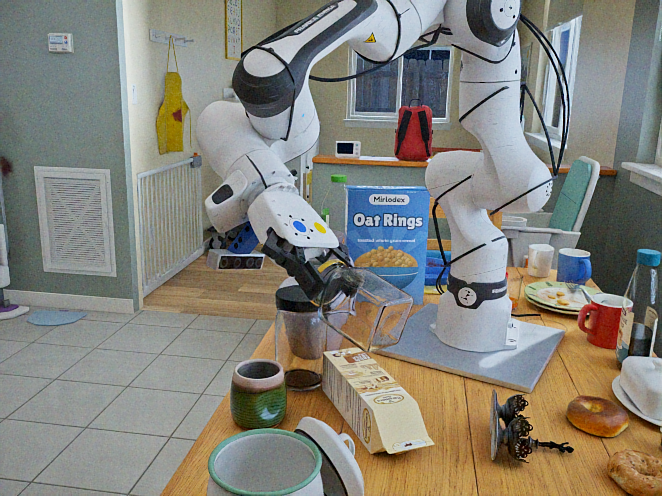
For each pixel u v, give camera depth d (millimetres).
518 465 884
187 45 4191
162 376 2743
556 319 1453
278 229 785
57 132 3289
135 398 2547
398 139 3008
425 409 1032
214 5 4662
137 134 3542
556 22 4644
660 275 2294
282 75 810
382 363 1200
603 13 3275
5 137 3343
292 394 1071
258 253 933
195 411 2458
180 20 4048
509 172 1126
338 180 1798
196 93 4408
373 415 888
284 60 813
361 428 930
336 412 1016
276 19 6549
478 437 953
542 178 1119
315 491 687
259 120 864
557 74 1103
